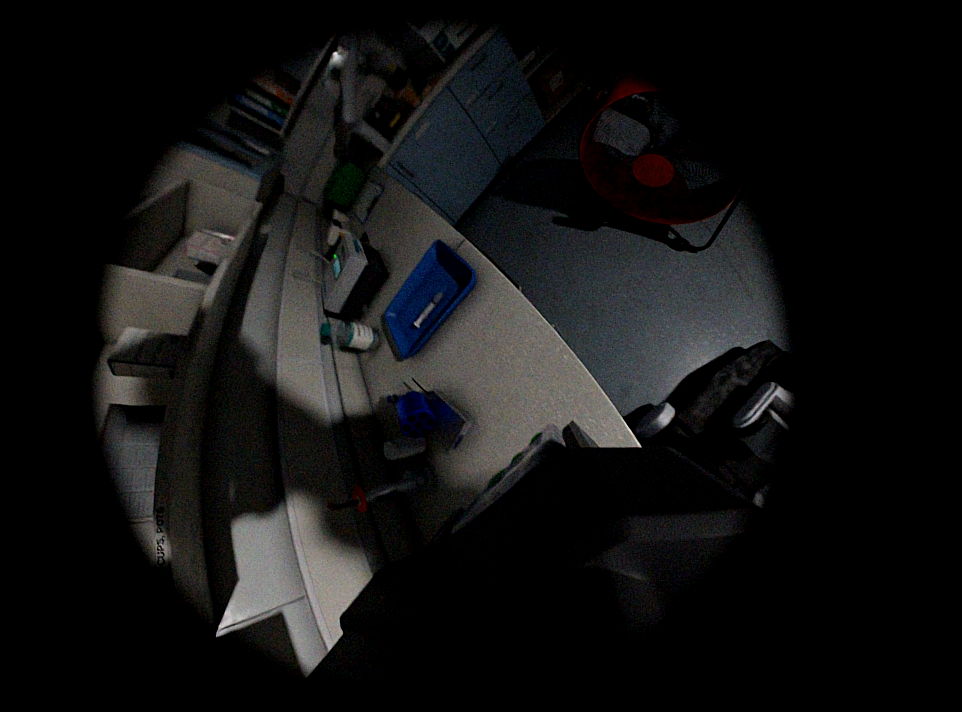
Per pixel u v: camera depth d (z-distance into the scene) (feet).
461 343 1.526
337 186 3.460
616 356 2.988
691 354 2.227
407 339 1.937
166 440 0.508
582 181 2.608
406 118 2.969
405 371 1.922
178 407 0.597
